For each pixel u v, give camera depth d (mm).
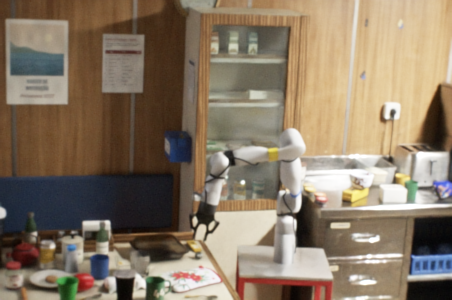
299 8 4478
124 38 4287
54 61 4230
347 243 4218
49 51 4212
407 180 4337
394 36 4649
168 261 3744
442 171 4549
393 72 4700
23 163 4321
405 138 4818
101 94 4332
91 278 3375
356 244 4232
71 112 4317
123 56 4308
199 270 3596
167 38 4345
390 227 4256
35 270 3569
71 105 4309
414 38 4681
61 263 3659
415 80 4745
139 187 4454
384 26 4620
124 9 4256
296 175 3625
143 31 4306
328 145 4712
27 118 4271
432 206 4258
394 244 4286
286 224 3819
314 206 4195
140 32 4304
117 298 3271
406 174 4534
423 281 5072
